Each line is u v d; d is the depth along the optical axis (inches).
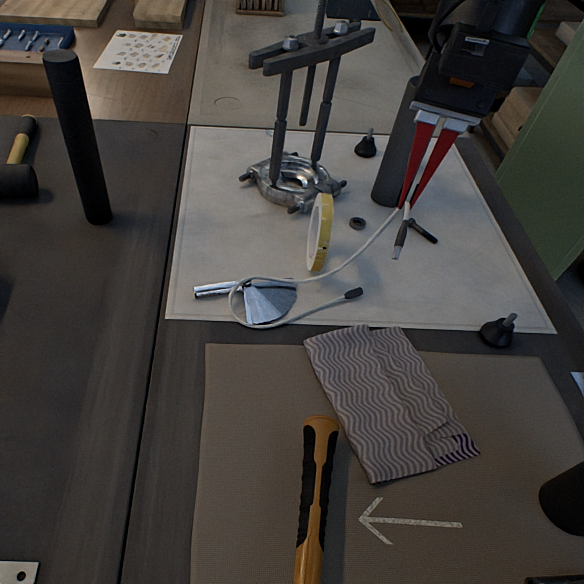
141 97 42.60
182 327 25.84
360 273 29.14
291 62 25.08
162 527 19.16
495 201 34.74
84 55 47.78
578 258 84.95
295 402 23.10
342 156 37.67
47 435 21.48
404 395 23.32
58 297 26.84
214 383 23.59
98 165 27.89
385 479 20.51
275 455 21.31
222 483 20.38
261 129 39.82
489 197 35.03
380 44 53.18
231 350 24.94
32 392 22.86
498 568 18.70
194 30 53.37
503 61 14.58
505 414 23.20
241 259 29.46
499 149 100.14
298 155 37.47
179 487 20.23
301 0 61.63
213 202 33.07
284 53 26.02
